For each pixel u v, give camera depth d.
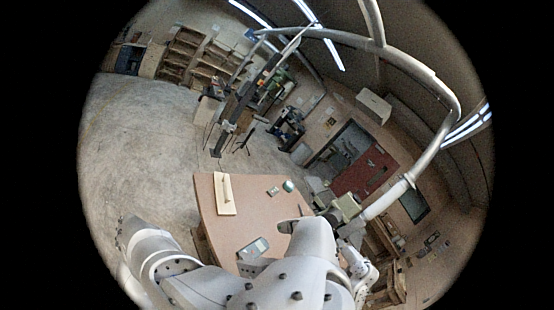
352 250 0.260
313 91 4.009
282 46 3.323
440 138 0.486
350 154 6.843
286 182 0.865
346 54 1.739
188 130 1.717
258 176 0.786
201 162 1.526
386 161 2.392
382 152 2.467
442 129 0.470
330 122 3.559
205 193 0.455
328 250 0.071
